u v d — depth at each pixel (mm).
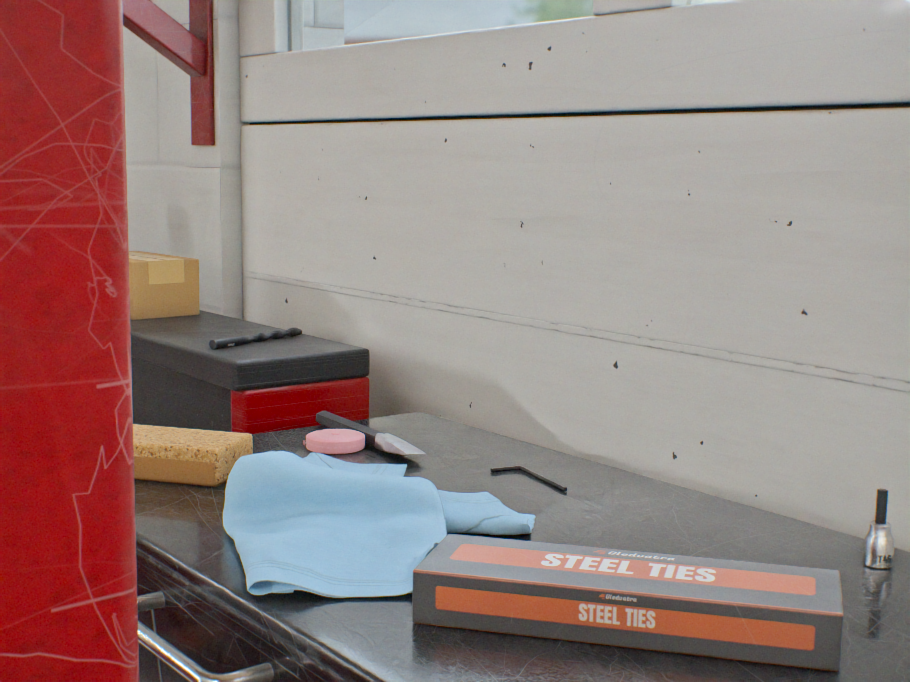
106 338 209
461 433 1138
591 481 974
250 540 764
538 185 1246
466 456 1051
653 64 1111
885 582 748
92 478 211
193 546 800
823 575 667
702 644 631
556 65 1211
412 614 671
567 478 983
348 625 669
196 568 759
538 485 960
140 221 1950
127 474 215
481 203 1320
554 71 1214
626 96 1140
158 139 1874
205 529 837
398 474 975
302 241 1620
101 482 212
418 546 780
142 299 1505
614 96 1152
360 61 1481
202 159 1763
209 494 923
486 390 1338
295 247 1636
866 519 971
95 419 210
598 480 978
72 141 202
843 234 968
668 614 633
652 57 1111
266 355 1251
